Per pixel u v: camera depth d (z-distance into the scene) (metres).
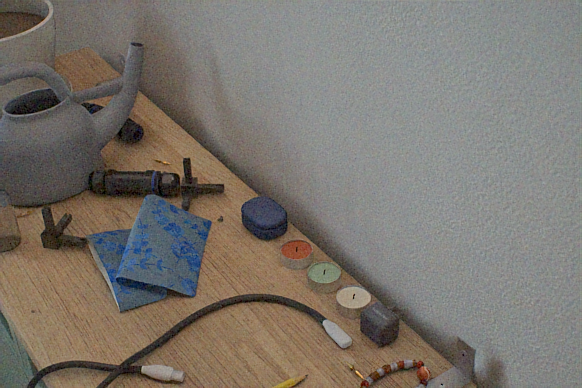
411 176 0.885
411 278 0.953
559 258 0.745
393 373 0.904
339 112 0.957
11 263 1.069
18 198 1.151
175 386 0.901
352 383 0.895
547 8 0.659
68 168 1.148
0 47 1.210
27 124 1.108
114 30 1.453
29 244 1.097
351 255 1.047
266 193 1.184
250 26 1.057
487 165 0.781
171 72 1.312
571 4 0.639
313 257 1.056
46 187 1.145
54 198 1.158
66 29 1.669
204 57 1.197
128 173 1.160
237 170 1.237
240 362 0.924
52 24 1.274
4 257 1.079
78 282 1.036
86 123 1.153
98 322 0.981
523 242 0.777
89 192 1.182
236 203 1.149
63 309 1.000
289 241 1.060
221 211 1.136
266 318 0.975
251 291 1.012
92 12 1.512
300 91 1.011
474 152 0.790
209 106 1.240
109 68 1.465
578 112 0.670
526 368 0.838
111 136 1.200
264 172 1.167
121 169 1.223
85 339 0.960
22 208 1.159
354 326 0.960
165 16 1.258
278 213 1.085
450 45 0.766
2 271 1.058
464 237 0.847
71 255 1.077
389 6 0.818
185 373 0.915
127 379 0.911
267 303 0.995
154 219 1.070
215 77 1.190
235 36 1.098
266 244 1.079
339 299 0.977
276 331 0.959
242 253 1.067
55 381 0.913
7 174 1.133
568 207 0.715
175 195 1.169
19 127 1.108
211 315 0.983
